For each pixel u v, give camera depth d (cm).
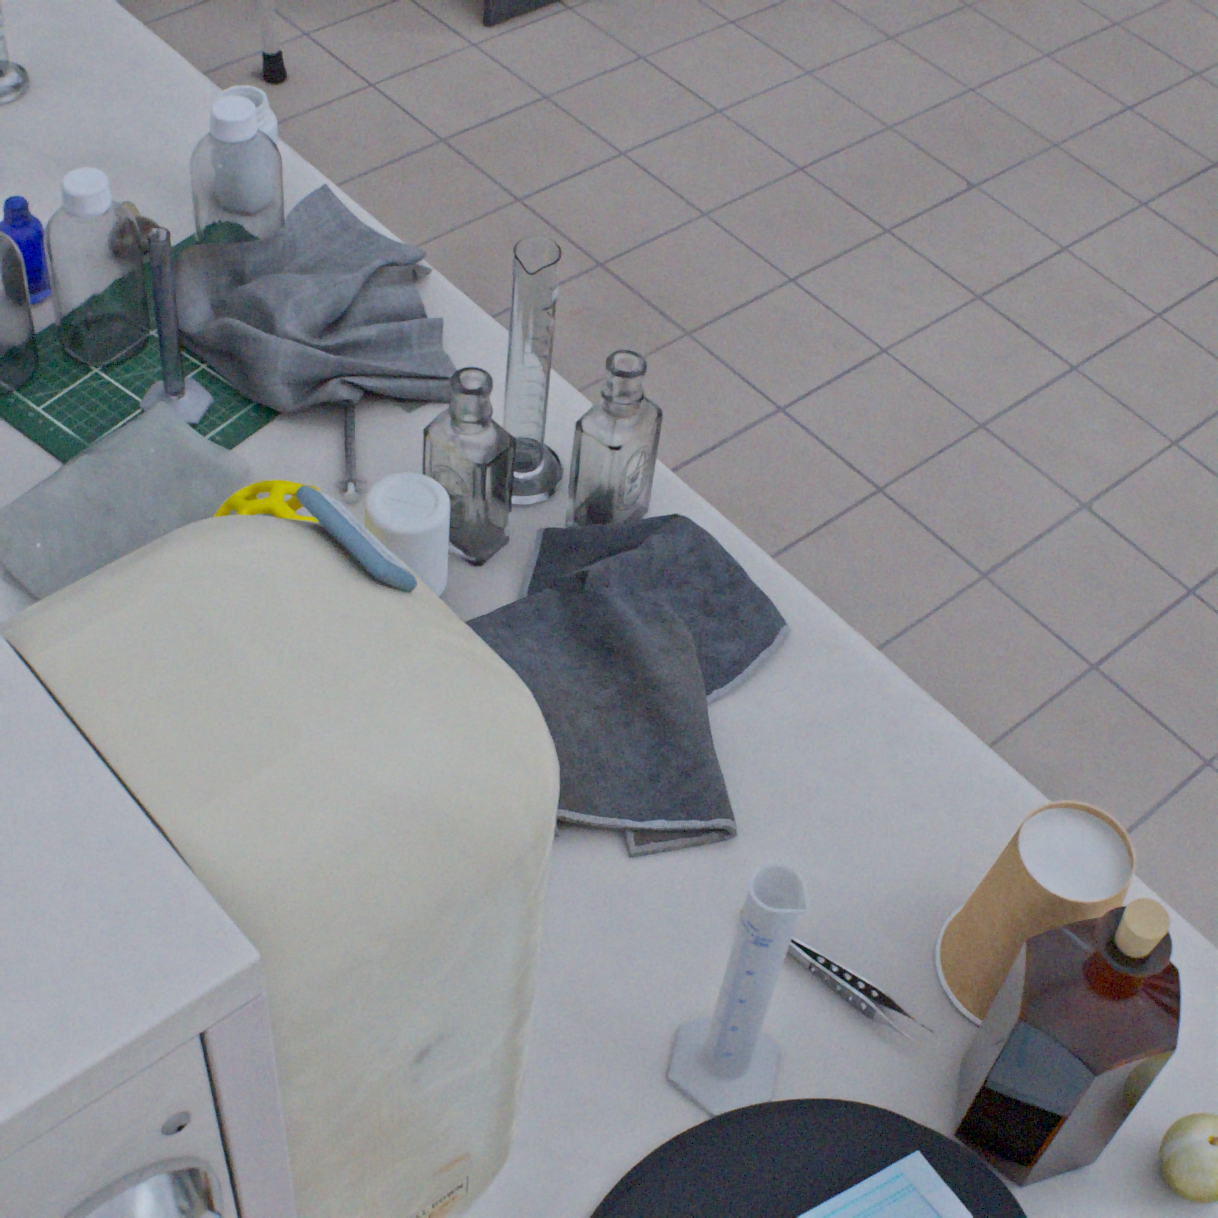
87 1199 47.4
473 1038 61.0
